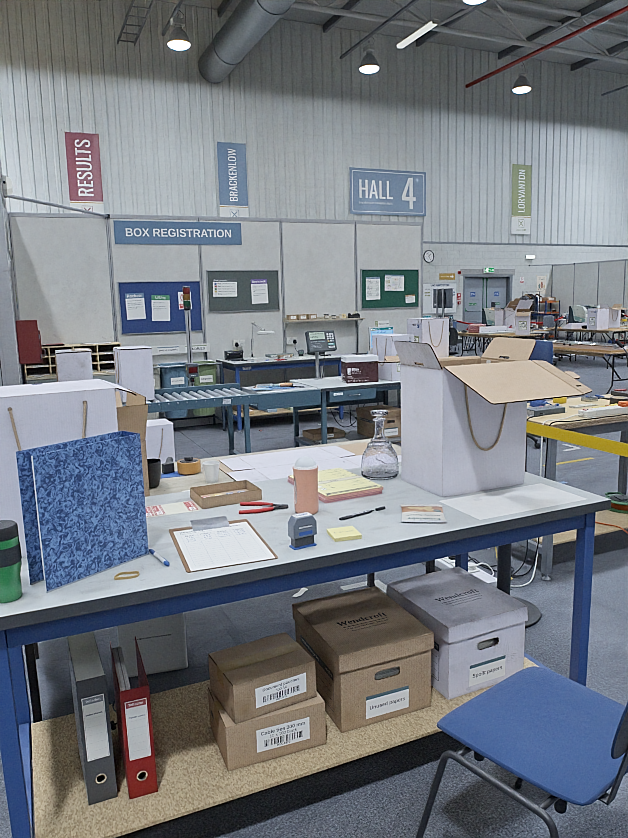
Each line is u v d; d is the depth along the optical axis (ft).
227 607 10.676
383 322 28.791
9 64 49.997
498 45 65.244
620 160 75.849
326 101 60.704
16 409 5.404
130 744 5.653
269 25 44.820
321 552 5.548
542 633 9.569
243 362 24.832
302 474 6.425
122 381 17.195
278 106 58.999
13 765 4.793
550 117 71.137
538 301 73.305
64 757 6.287
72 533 5.005
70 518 4.981
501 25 56.190
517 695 5.541
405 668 6.745
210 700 6.545
